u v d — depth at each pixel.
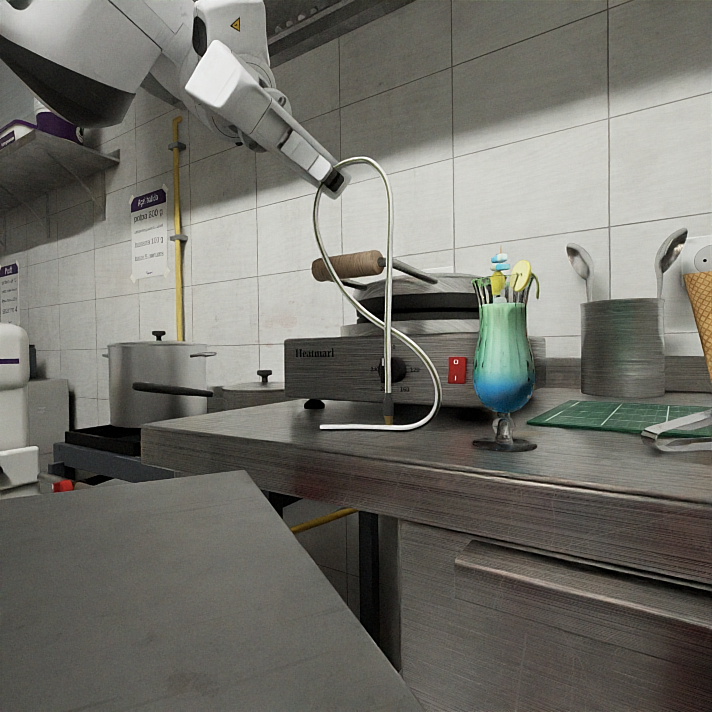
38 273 2.042
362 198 1.108
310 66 1.187
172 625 0.156
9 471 1.225
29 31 0.378
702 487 0.241
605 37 0.822
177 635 0.150
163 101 1.526
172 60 0.443
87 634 0.152
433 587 0.312
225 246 1.375
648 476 0.263
